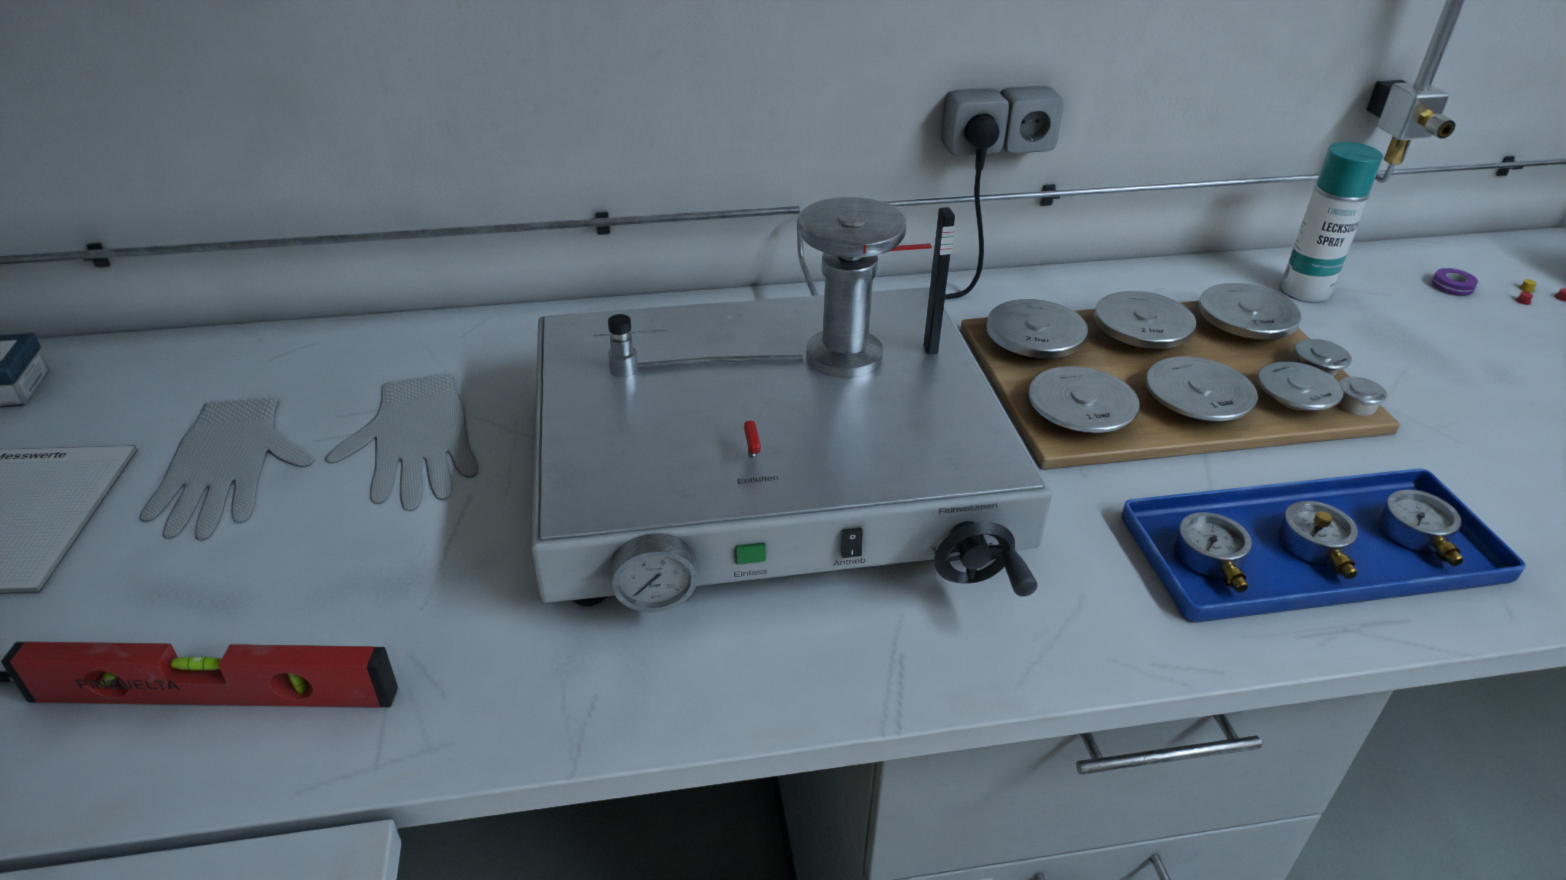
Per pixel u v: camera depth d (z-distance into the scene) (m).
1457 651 0.920
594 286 1.389
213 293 1.306
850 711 0.861
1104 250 1.489
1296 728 0.992
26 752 0.821
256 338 1.303
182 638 0.915
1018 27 1.272
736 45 1.229
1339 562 0.974
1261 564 0.998
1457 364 1.287
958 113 1.279
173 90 1.156
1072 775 0.976
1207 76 1.353
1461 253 1.522
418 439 1.138
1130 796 1.017
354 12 1.139
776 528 0.900
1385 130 1.383
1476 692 2.013
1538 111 1.470
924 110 1.317
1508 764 1.885
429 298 1.359
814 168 1.339
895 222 0.997
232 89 1.166
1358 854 1.741
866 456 0.964
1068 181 1.412
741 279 1.419
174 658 0.842
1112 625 0.940
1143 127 1.382
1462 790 1.841
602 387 1.048
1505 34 1.388
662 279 1.399
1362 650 0.920
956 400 1.037
